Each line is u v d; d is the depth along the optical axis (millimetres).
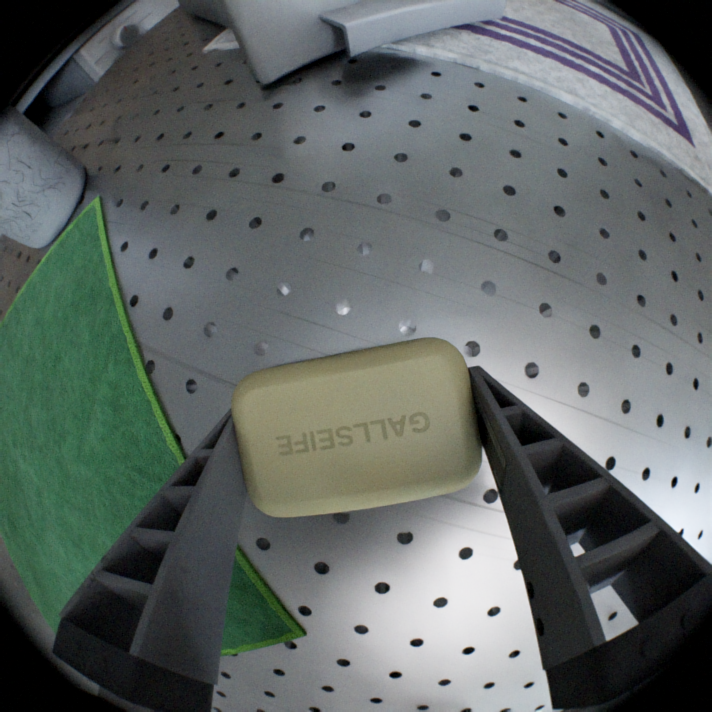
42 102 288
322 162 140
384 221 134
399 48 147
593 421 116
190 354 134
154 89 168
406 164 136
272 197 140
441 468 95
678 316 116
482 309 126
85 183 160
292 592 118
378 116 142
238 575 119
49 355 142
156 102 164
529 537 62
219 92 156
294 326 131
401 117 140
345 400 100
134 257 145
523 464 67
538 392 120
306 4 102
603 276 123
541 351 121
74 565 126
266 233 138
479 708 99
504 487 81
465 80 141
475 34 143
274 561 121
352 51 128
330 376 101
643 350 116
